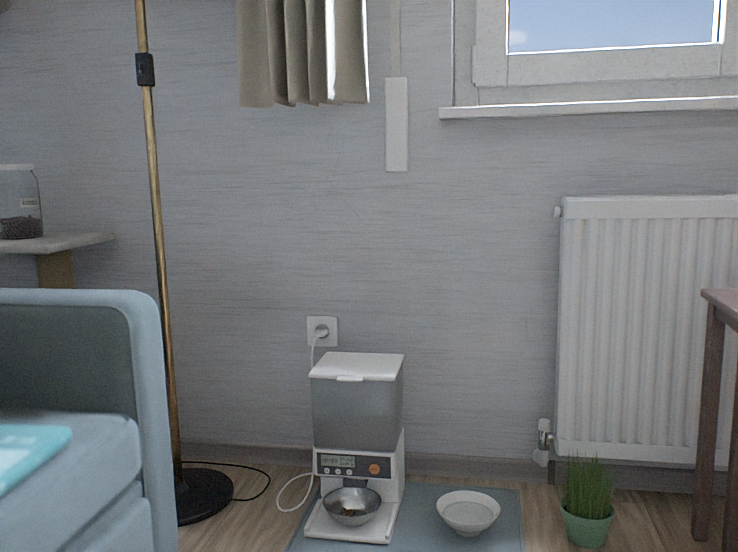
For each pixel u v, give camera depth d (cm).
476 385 160.1
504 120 147.3
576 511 133.1
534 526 141.7
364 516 136.7
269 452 173.5
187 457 178.3
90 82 164.6
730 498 127.1
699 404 140.6
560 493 155.3
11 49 167.1
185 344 173.3
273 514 149.1
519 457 161.4
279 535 140.6
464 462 163.5
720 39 142.5
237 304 168.3
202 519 146.6
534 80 150.2
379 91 151.4
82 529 91.0
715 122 139.2
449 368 160.6
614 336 141.9
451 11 145.1
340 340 164.7
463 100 155.8
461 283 156.1
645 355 141.3
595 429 146.3
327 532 137.9
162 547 112.0
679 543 134.3
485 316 156.5
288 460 172.9
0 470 74.8
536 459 159.0
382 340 162.6
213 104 159.6
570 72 148.4
